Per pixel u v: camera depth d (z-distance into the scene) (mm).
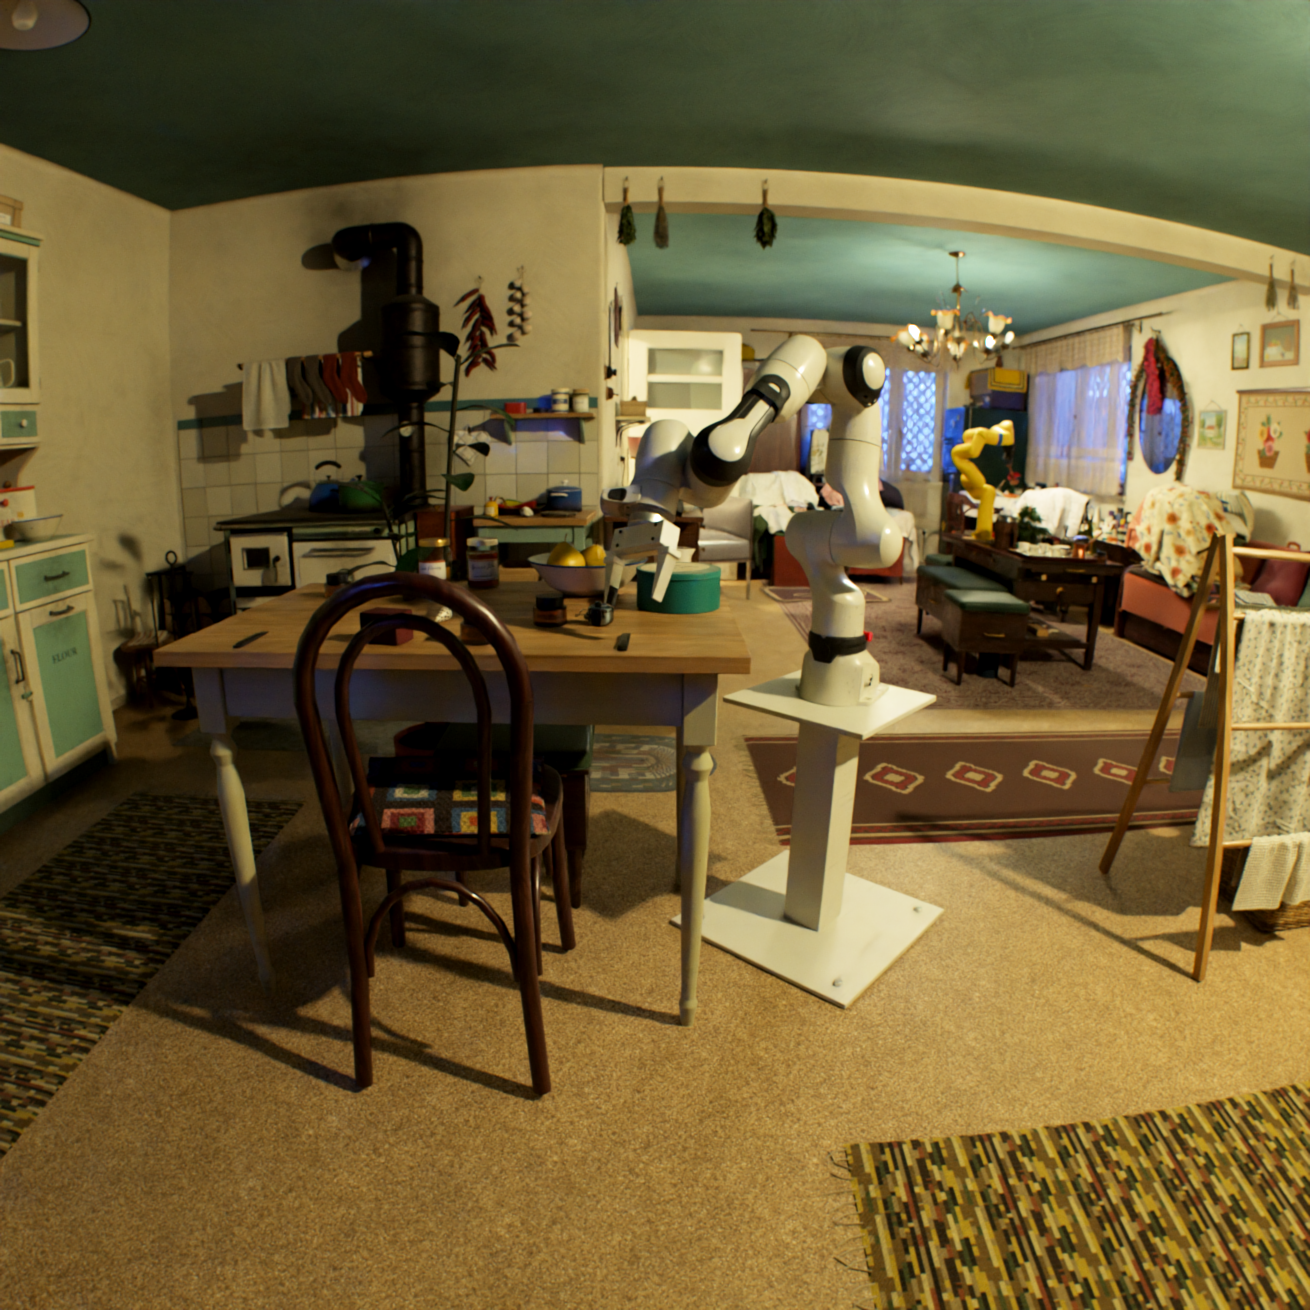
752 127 2812
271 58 2030
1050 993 1523
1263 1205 906
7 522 2294
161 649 1285
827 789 1699
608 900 1955
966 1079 1308
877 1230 1010
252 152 2800
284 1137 1171
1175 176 2647
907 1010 1515
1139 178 2765
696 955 1450
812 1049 1421
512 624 1453
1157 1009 1425
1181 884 1892
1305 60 1499
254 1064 1334
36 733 2258
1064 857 2089
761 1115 1262
